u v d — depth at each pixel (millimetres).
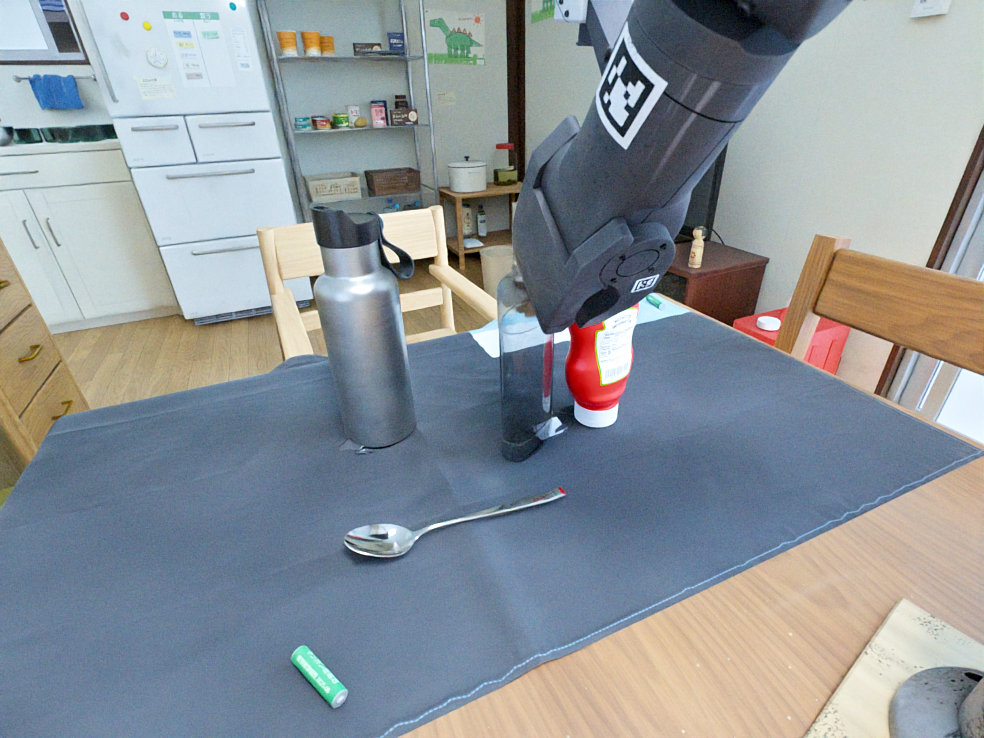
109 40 1909
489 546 373
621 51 200
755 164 1839
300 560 371
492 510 400
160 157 2130
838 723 259
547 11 2811
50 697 291
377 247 422
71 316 2465
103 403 1911
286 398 575
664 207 245
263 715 279
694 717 273
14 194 2182
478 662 302
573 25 2629
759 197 1855
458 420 526
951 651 290
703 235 1706
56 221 2283
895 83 1389
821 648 304
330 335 431
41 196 2222
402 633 320
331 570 364
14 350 1347
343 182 2806
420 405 553
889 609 325
